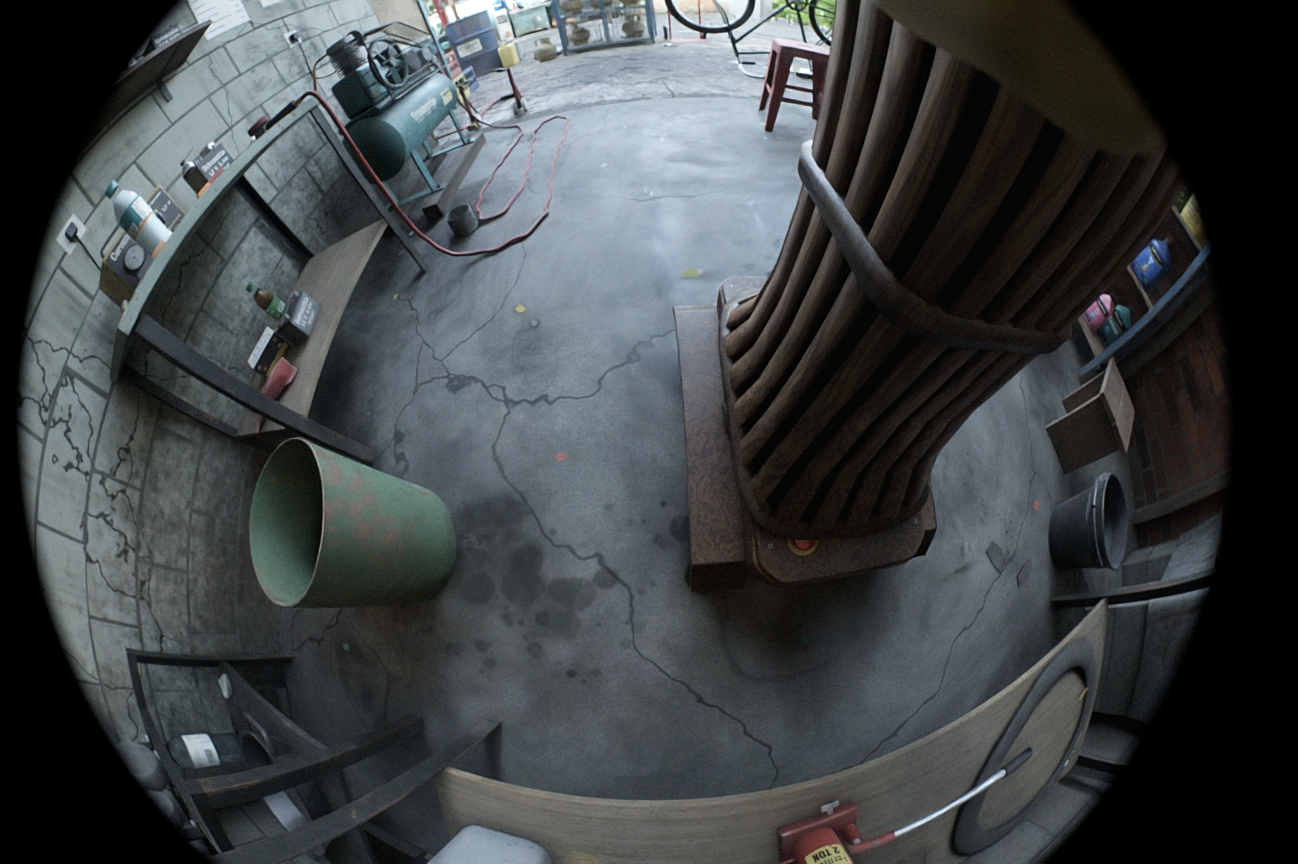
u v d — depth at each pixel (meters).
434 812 0.396
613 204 1.027
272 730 0.254
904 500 0.390
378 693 0.542
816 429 0.309
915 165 0.102
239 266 0.565
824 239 0.226
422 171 1.049
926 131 0.083
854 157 0.154
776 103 1.043
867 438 0.299
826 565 0.399
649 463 0.694
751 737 0.456
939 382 0.203
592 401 0.761
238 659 0.368
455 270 1.010
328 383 0.925
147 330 0.159
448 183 1.173
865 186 0.148
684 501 0.657
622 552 0.635
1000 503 0.520
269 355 0.606
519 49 2.570
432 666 0.572
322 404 0.895
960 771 0.174
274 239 0.688
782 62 0.854
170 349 0.215
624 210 1.006
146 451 0.269
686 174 1.061
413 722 0.487
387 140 0.796
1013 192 0.071
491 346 0.859
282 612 0.633
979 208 0.082
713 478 0.534
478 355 0.854
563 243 0.977
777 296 0.351
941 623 0.462
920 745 0.235
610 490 0.684
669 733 0.484
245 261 0.585
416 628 0.609
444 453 0.762
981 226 0.087
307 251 0.827
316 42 0.441
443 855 0.165
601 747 0.483
